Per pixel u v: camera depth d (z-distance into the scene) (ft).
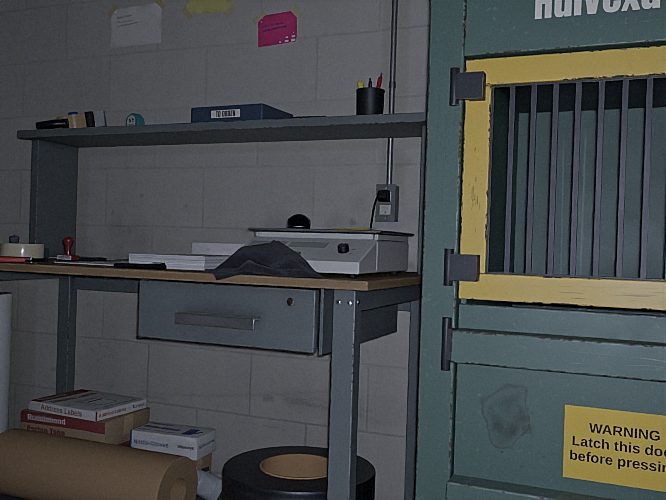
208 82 8.024
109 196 8.551
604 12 4.200
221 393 7.933
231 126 6.881
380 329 6.238
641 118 5.901
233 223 7.887
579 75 4.283
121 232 8.479
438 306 4.573
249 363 7.798
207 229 8.017
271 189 7.707
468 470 4.542
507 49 4.415
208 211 8.013
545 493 4.256
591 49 4.298
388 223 7.191
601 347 4.071
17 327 9.102
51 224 8.253
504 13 4.424
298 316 5.102
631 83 5.046
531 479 4.391
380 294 5.499
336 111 7.419
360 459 6.555
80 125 7.993
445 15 4.568
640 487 4.152
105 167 8.577
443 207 4.565
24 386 9.050
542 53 4.415
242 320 5.151
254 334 5.239
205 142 7.838
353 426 5.015
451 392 4.539
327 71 7.461
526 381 4.406
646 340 4.146
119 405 7.547
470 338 4.361
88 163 8.677
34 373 8.987
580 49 4.305
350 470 4.988
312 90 7.526
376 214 7.085
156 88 8.297
